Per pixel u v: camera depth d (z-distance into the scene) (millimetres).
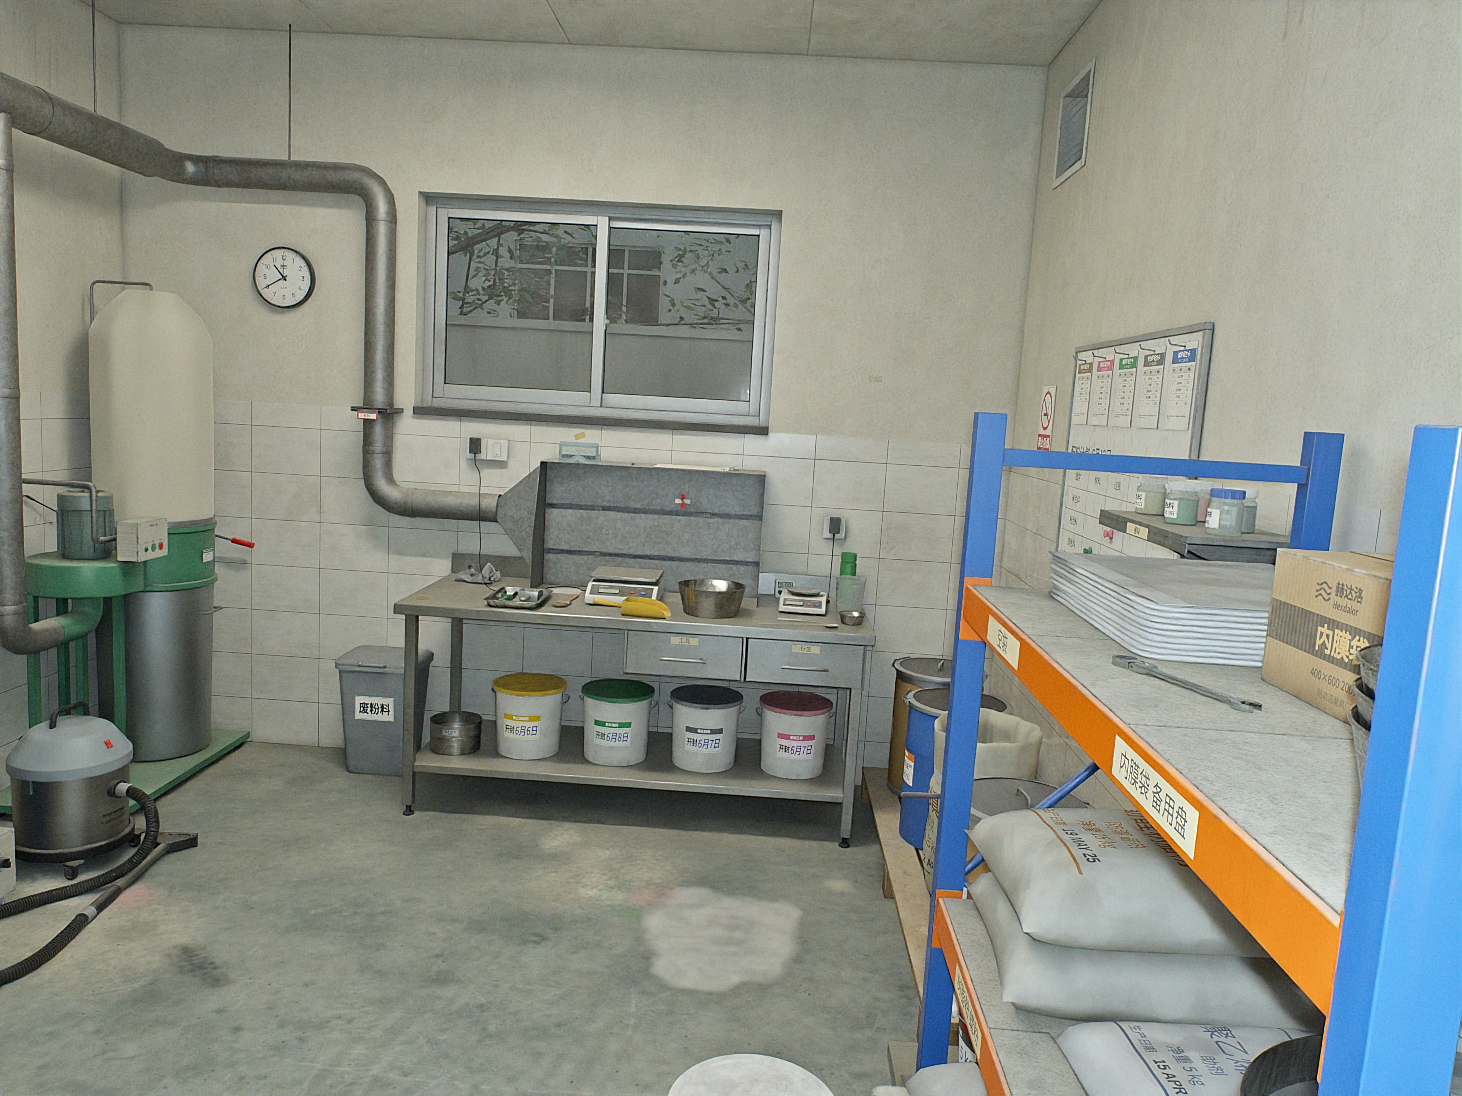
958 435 4301
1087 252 3417
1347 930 610
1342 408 1834
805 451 4337
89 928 3000
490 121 4224
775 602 4221
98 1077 2374
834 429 4320
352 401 4395
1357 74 1855
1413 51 1692
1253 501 2146
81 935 2961
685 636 3762
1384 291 1730
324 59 4222
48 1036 2508
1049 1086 1373
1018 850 1611
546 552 4421
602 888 3428
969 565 1823
